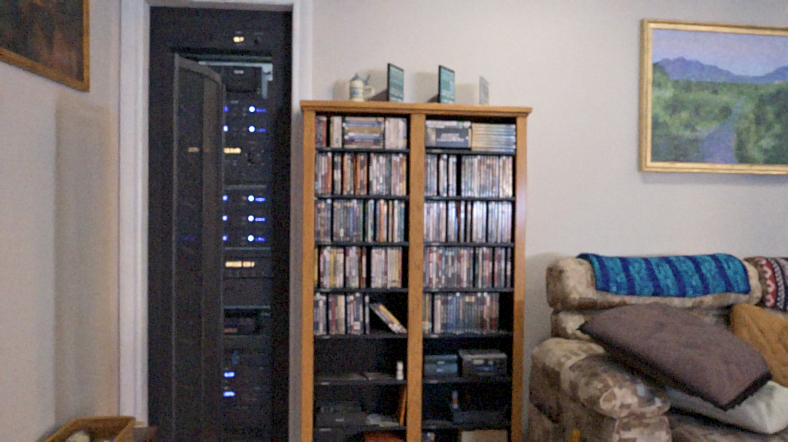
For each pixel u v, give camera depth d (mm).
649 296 2359
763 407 1868
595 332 1910
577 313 2384
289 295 2683
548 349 2240
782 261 2512
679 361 1744
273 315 2682
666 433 1857
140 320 2539
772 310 2463
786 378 2175
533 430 2374
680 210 2781
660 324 1977
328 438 2581
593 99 2725
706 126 2760
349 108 2397
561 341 2283
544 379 2408
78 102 2185
